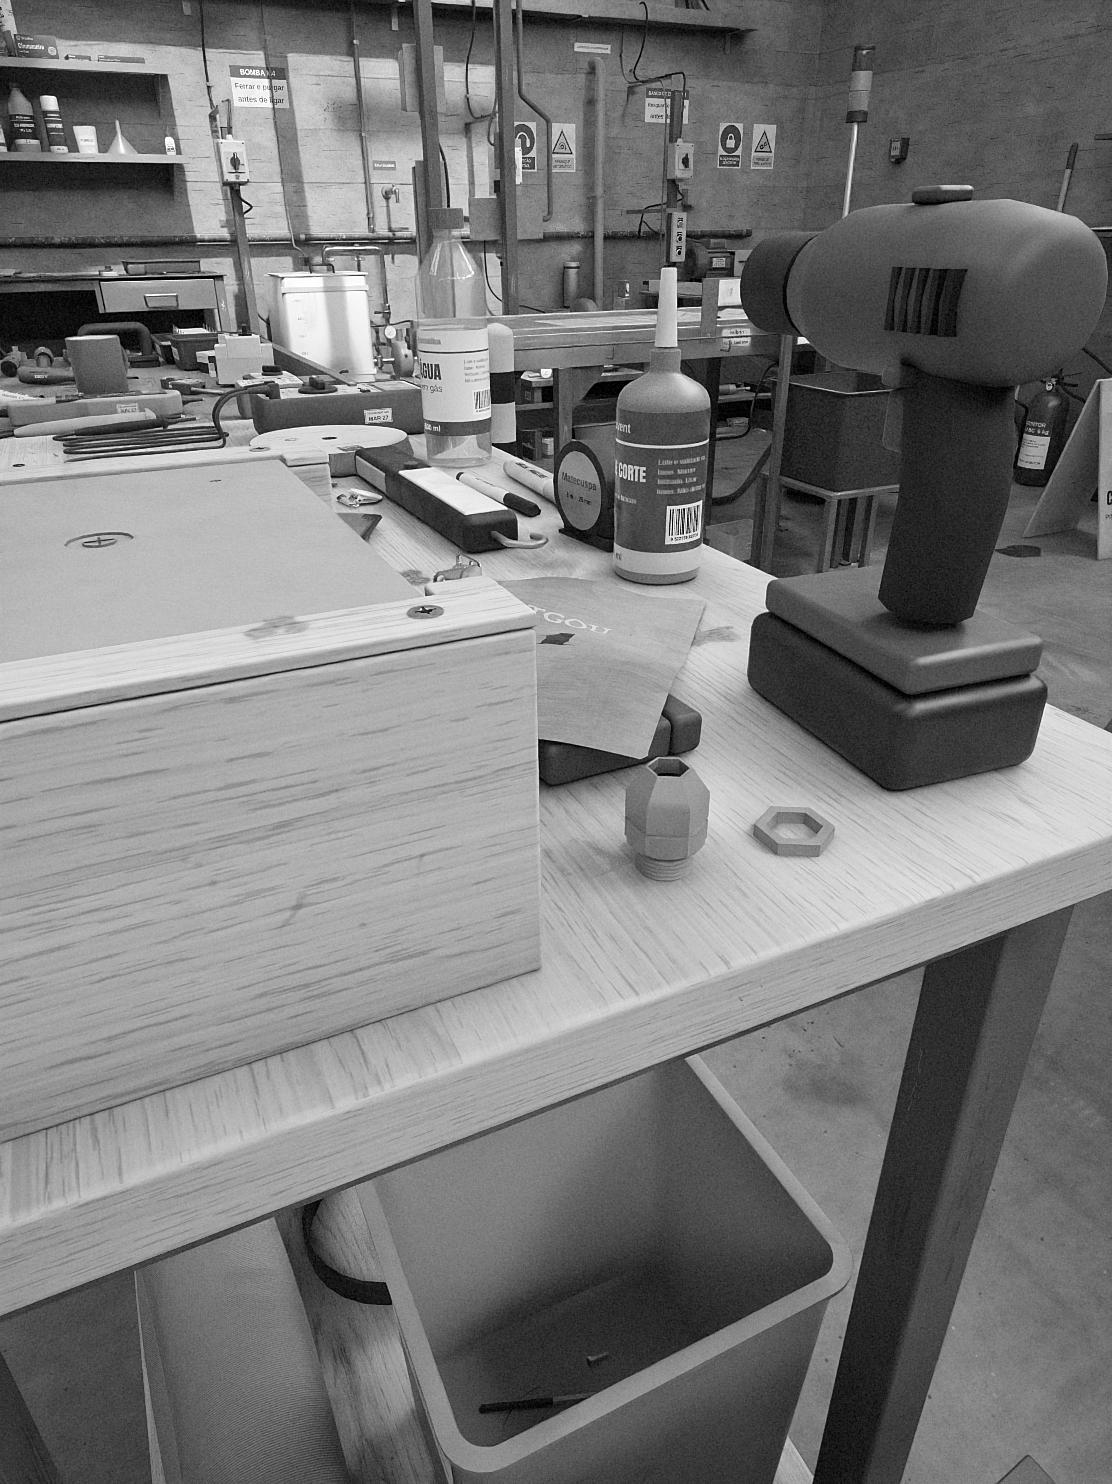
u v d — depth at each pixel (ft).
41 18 12.617
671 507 1.899
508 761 0.825
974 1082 1.482
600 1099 2.519
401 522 2.434
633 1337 2.712
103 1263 0.765
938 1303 1.789
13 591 0.853
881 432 9.049
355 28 14.008
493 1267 2.597
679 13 15.532
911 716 1.180
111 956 0.742
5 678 0.668
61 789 0.671
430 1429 2.248
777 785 1.262
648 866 1.077
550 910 1.034
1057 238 0.975
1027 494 13.880
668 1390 1.869
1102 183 13.143
